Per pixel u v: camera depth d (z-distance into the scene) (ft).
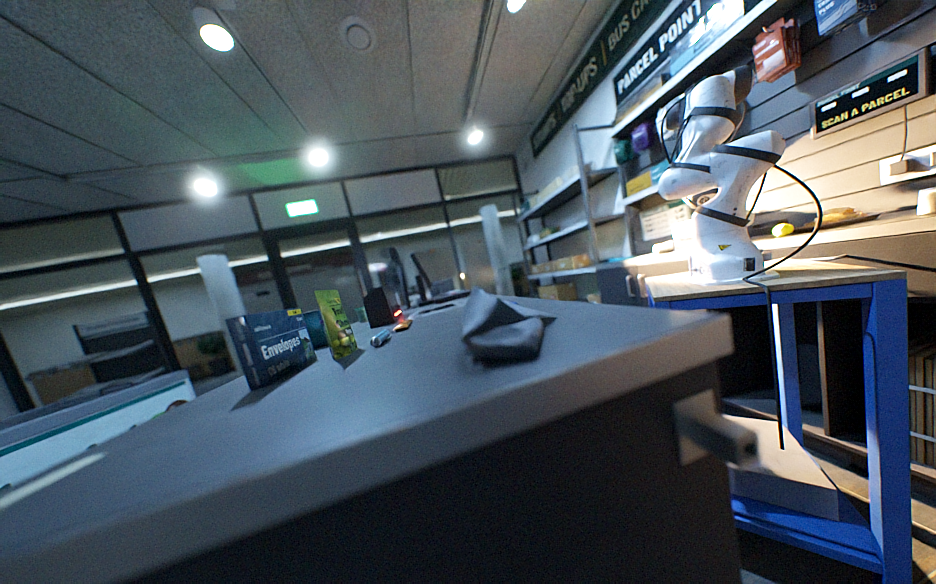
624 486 0.762
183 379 4.943
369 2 4.075
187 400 4.925
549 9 4.873
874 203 2.764
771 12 2.959
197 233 8.515
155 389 4.432
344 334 1.495
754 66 3.377
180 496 0.480
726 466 0.866
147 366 8.293
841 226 2.532
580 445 0.717
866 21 2.557
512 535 0.689
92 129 5.140
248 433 0.689
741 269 1.993
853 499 2.461
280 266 9.097
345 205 9.445
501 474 0.669
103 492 0.554
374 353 1.360
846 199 2.933
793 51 2.844
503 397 0.605
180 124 5.501
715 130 2.168
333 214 9.377
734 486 2.330
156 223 8.257
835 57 2.776
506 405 0.608
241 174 7.734
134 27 3.704
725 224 2.153
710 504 0.848
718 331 0.742
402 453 0.561
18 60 3.772
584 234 7.640
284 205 9.014
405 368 0.953
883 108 2.518
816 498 2.018
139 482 0.561
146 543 0.467
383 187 9.691
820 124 2.904
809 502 2.048
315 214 9.248
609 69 5.388
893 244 2.084
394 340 1.619
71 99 4.482
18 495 0.632
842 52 2.728
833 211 2.735
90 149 5.600
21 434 2.971
